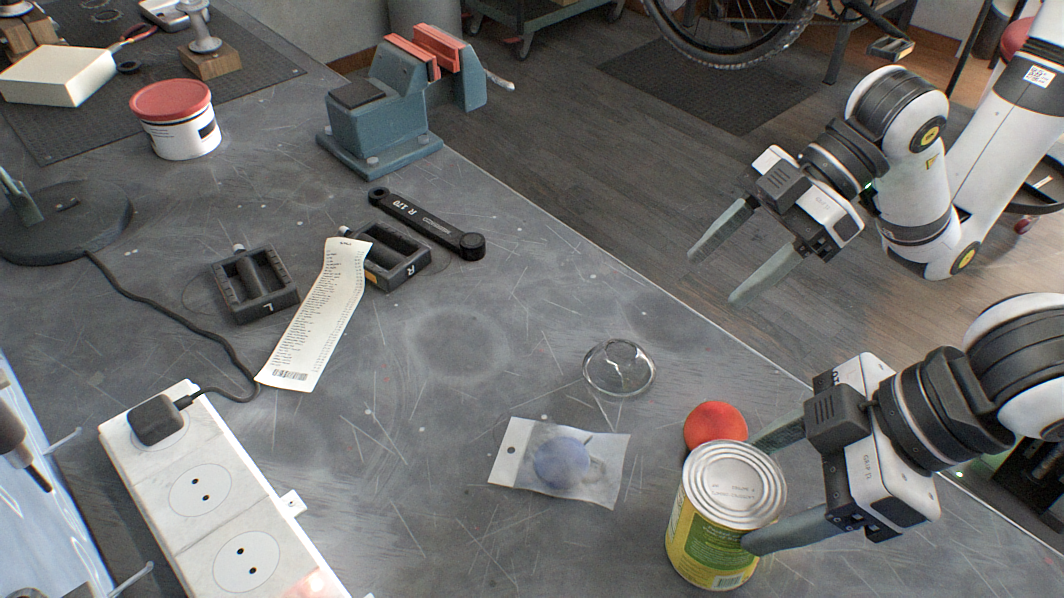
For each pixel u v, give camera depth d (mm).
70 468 660
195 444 632
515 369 744
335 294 823
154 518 581
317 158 1025
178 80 1035
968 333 419
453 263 863
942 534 612
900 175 676
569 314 801
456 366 747
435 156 1028
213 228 912
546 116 2737
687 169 2481
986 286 2058
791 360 1859
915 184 687
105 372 742
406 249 866
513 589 579
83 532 558
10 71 1124
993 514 626
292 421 698
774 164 648
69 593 259
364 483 649
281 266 821
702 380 733
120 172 1001
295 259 869
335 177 992
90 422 697
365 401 715
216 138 1043
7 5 1199
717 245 718
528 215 930
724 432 632
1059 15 757
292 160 1022
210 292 828
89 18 1361
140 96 1005
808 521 469
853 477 442
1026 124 788
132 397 719
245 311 779
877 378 477
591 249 881
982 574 587
